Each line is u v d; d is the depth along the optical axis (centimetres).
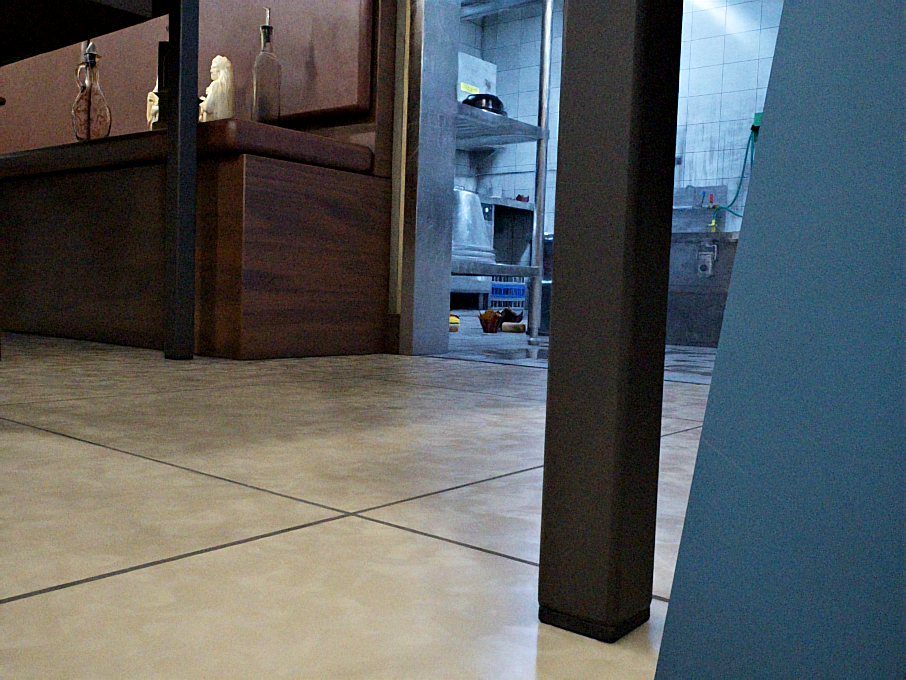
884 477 15.9
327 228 175.0
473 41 725.2
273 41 199.0
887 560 15.8
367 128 185.9
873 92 16.5
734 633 17.4
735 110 598.7
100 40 246.8
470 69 614.3
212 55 213.7
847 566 16.2
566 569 37.4
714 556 17.7
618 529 35.9
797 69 17.4
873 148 16.4
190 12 154.0
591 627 36.8
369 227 184.4
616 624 36.4
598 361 36.1
